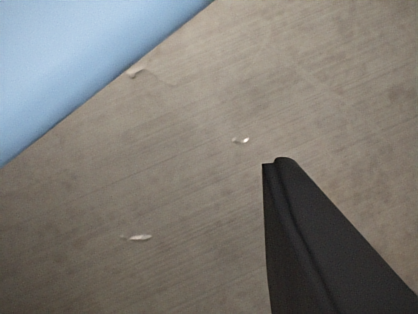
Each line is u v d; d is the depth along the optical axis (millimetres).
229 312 180
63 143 167
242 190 176
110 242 172
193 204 175
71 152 167
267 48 173
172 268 176
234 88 172
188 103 171
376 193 183
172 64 169
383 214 184
